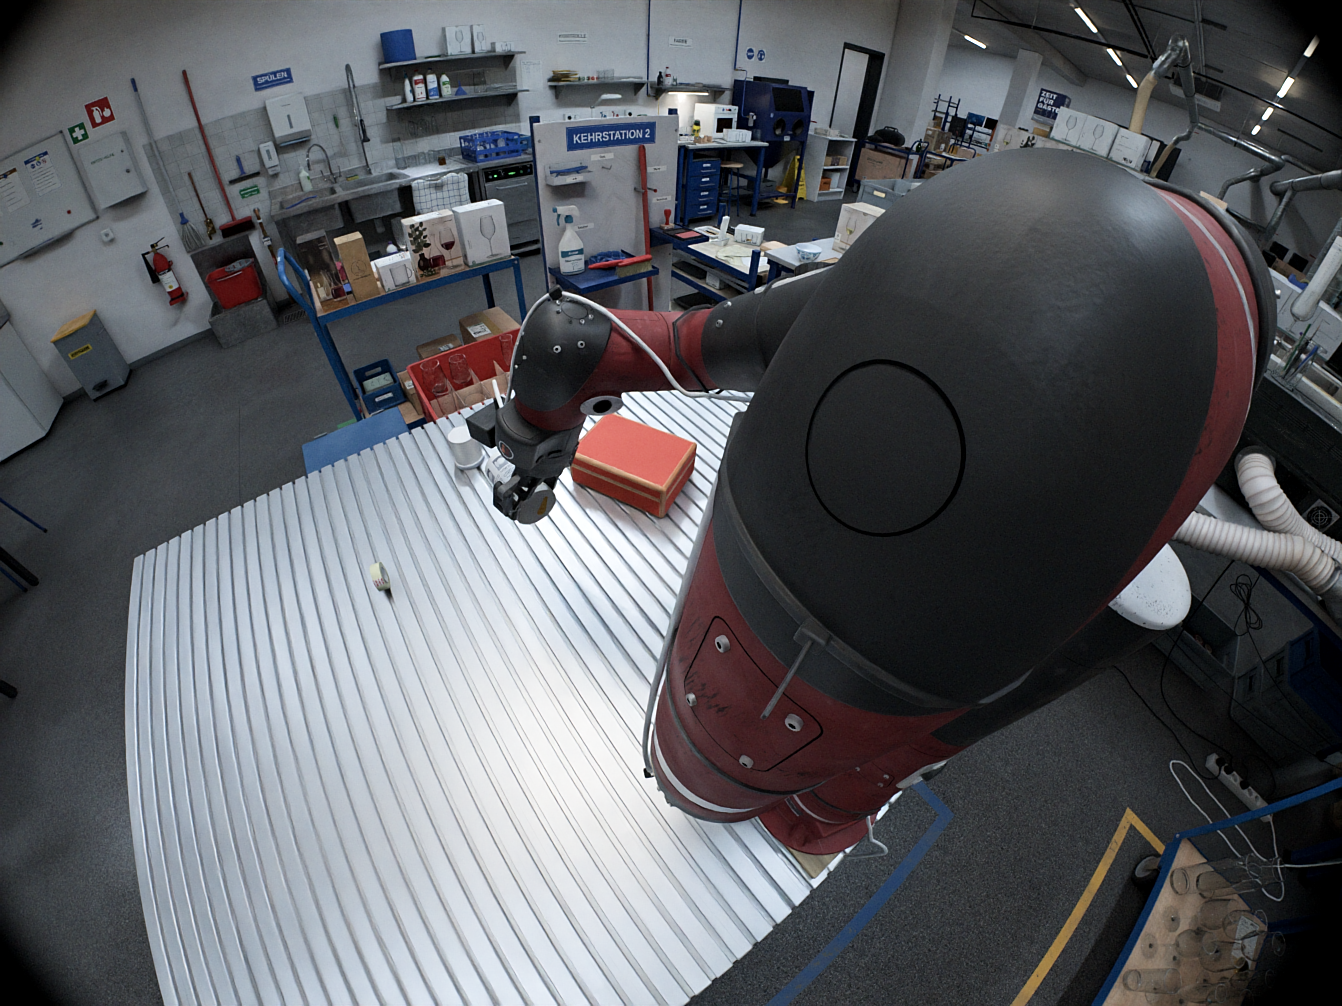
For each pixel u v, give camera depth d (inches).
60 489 77.51
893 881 43.15
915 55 209.67
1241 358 2.26
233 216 110.85
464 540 37.81
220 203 107.20
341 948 17.82
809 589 3.99
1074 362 2.20
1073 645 8.33
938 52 204.06
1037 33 239.83
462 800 24.22
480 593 33.95
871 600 3.52
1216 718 51.35
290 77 98.34
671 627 9.49
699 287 110.57
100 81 65.40
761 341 12.76
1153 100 289.69
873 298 3.12
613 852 22.87
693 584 6.98
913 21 198.73
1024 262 2.29
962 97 445.76
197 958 15.40
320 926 18.38
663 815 24.34
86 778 40.79
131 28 62.71
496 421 18.84
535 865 22.17
